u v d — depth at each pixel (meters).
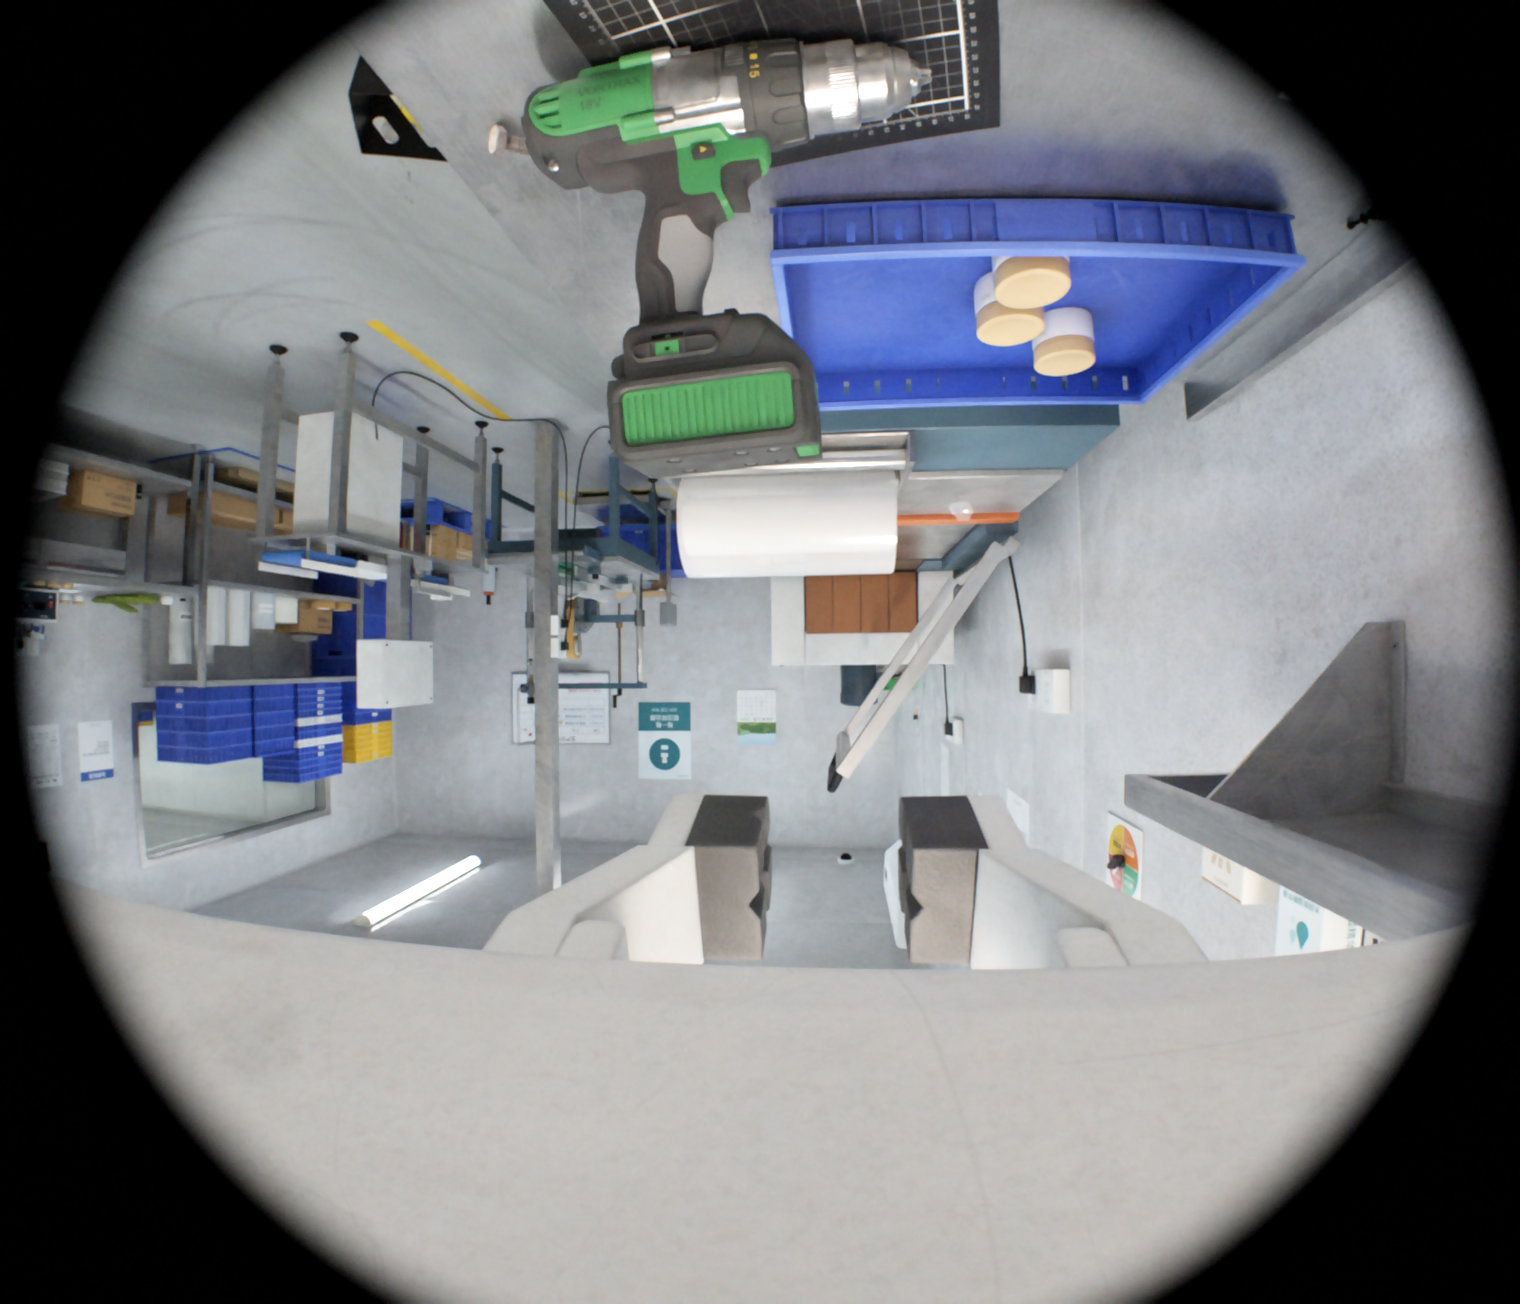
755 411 0.314
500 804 5.230
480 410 2.735
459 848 4.874
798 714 4.995
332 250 1.546
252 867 3.817
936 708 2.987
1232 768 0.713
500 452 3.254
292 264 1.580
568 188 0.351
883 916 3.567
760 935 0.087
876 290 0.568
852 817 4.942
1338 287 0.469
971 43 0.311
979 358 0.701
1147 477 0.918
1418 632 0.443
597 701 5.148
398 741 5.332
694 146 0.322
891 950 3.132
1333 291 0.477
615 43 0.311
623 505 4.174
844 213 0.457
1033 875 0.073
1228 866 0.473
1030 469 1.012
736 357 0.317
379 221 1.455
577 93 0.310
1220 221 0.429
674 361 0.320
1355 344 0.488
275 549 4.083
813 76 0.300
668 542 4.317
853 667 2.299
